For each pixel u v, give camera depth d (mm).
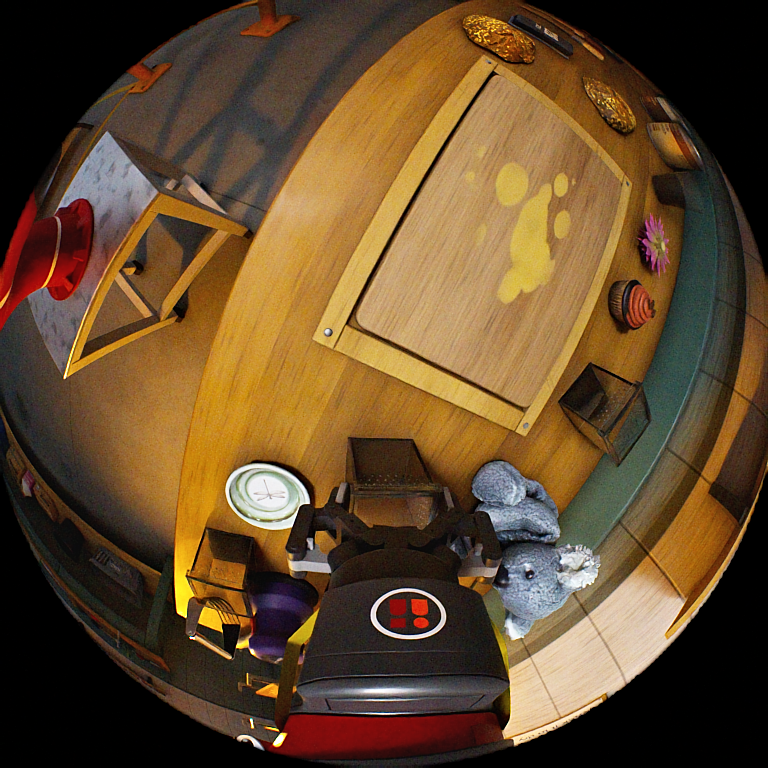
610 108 210
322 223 257
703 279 270
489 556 166
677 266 333
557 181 255
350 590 88
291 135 884
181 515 329
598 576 317
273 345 284
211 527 341
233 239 981
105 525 1265
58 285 305
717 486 164
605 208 271
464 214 257
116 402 1070
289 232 255
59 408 992
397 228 268
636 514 315
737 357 195
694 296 294
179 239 936
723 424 207
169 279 975
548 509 326
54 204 602
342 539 202
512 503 310
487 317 291
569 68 201
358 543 182
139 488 1220
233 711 657
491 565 163
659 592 185
